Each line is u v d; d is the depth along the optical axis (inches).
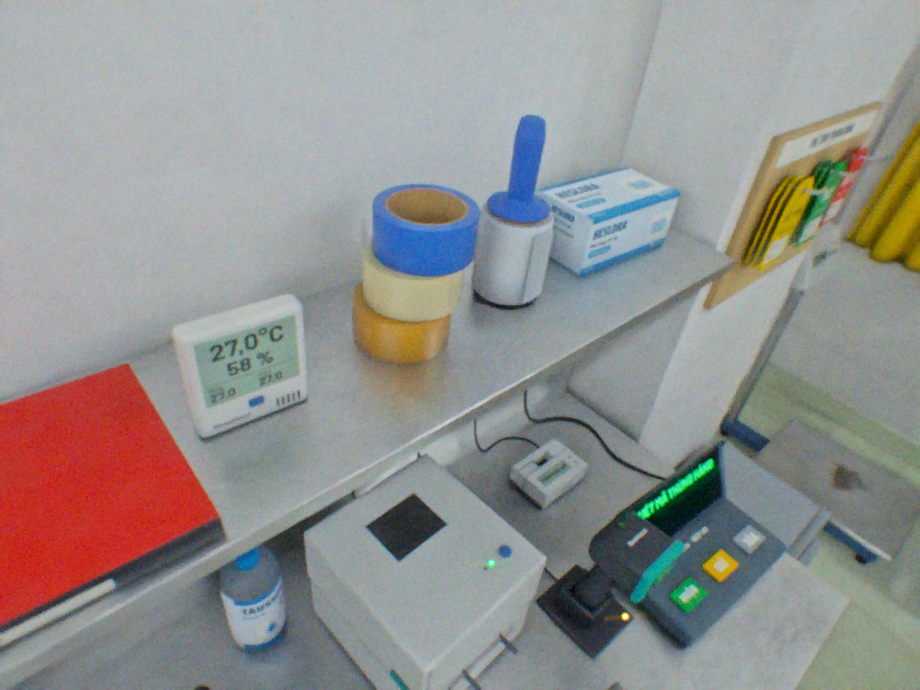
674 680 31.91
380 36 23.81
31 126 17.67
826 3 30.18
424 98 26.82
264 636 30.10
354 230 28.02
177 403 21.42
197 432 20.47
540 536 38.12
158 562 16.44
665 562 28.05
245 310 18.95
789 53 30.86
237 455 19.88
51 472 17.86
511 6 27.45
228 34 20.02
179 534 16.72
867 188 86.25
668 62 35.67
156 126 19.98
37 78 17.19
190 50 19.49
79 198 19.53
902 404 92.79
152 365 22.81
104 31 17.68
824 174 39.83
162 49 18.94
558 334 27.09
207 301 24.70
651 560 28.12
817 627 35.13
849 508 80.89
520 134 24.60
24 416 19.42
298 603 33.10
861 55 37.30
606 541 28.90
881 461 94.91
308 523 35.30
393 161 27.48
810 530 55.92
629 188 32.93
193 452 19.79
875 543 76.72
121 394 20.62
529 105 31.66
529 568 28.32
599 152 38.26
